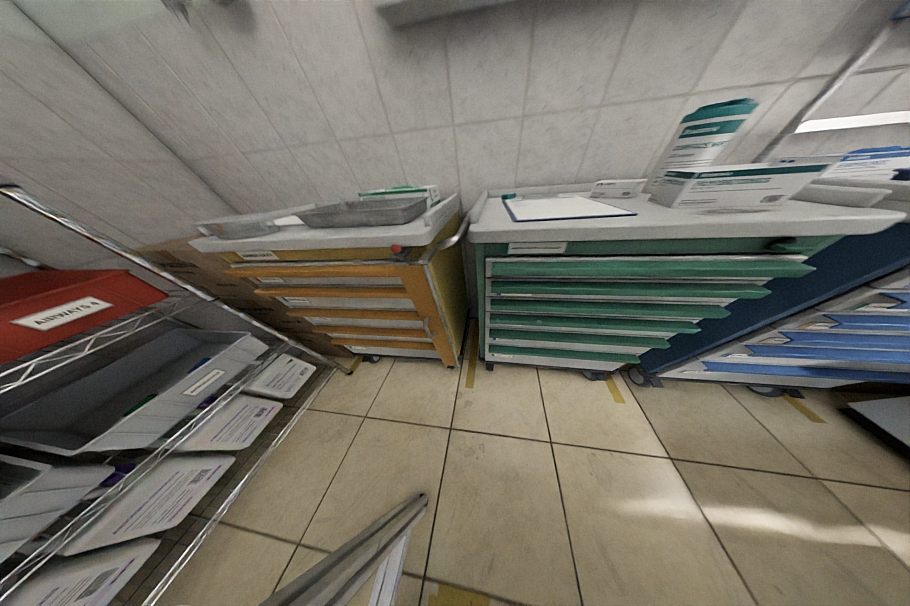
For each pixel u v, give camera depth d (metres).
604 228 0.311
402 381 1.009
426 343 0.766
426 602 0.486
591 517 0.580
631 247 0.353
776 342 0.486
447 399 0.912
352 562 0.273
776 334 0.462
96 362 0.587
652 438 0.728
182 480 0.537
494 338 0.686
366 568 0.307
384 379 1.029
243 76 0.524
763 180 0.306
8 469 0.435
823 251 0.373
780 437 0.702
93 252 0.575
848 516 0.546
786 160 0.457
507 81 0.476
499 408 0.860
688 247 0.339
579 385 0.919
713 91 0.452
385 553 0.362
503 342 0.706
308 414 0.903
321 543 0.578
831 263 0.364
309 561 0.553
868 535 0.517
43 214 0.326
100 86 0.574
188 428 0.581
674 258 0.344
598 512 0.587
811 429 0.714
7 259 0.473
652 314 0.431
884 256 0.315
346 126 0.585
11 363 0.482
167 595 0.524
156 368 0.644
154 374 0.635
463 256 0.942
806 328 0.431
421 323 0.647
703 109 0.386
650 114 0.492
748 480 0.619
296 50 0.476
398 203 0.543
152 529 0.492
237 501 0.671
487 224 0.368
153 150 0.667
